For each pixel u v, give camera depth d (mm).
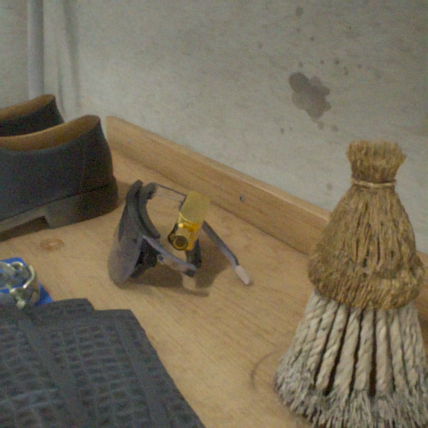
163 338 380
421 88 381
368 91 419
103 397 301
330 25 438
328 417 296
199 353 365
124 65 764
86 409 293
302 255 491
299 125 491
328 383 309
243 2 522
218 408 318
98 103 870
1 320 355
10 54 1054
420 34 373
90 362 329
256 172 559
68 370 322
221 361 357
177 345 373
